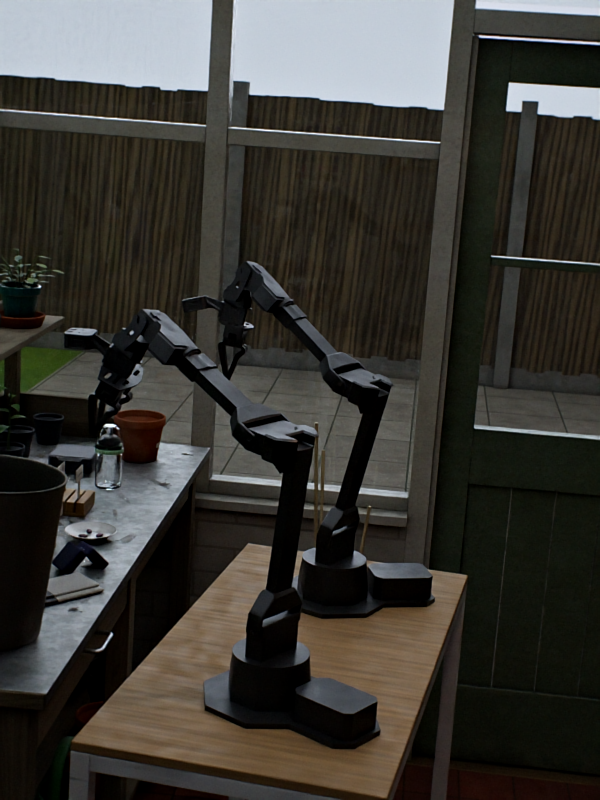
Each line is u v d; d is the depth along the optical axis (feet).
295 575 8.854
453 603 8.562
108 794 9.959
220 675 7.236
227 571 8.842
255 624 6.822
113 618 9.150
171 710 6.869
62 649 7.655
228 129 11.561
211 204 11.707
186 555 12.042
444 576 9.027
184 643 7.682
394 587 8.443
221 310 8.443
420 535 12.137
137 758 6.433
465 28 11.116
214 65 11.438
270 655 6.915
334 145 11.506
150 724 6.709
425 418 11.889
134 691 7.051
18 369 11.896
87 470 10.961
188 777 6.396
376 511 12.123
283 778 6.281
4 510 7.275
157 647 7.605
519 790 12.331
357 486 8.300
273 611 6.844
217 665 7.425
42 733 7.568
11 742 7.254
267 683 6.823
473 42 11.176
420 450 11.959
